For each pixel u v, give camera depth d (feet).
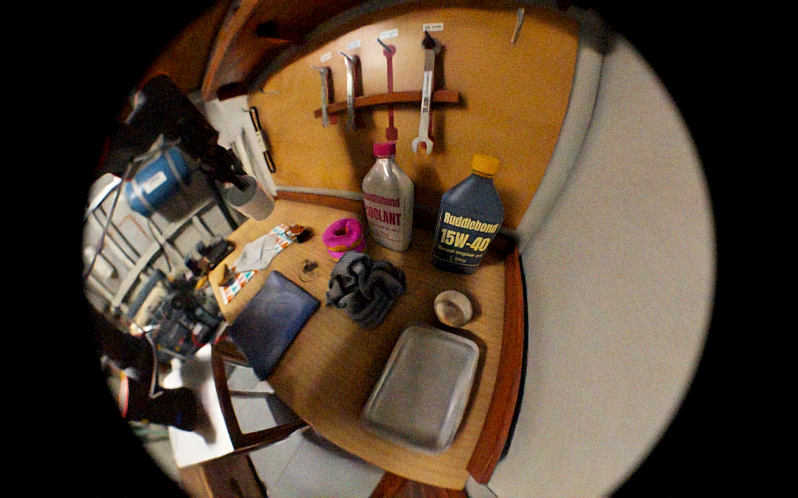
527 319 0.790
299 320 0.815
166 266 1.400
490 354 0.700
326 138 1.106
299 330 0.795
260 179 2.151
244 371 2.385
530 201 0.818
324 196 1.693
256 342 0.690
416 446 0.373
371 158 1.125
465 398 0.507
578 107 0.273
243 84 0.605
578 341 0.339
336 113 0.896
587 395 0.175
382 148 0.718
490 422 0.415
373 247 1.290
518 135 0.587
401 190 0.842
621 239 0.228
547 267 0.743
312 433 1.786
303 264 1.168
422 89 0.614
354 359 0.713
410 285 1.034
